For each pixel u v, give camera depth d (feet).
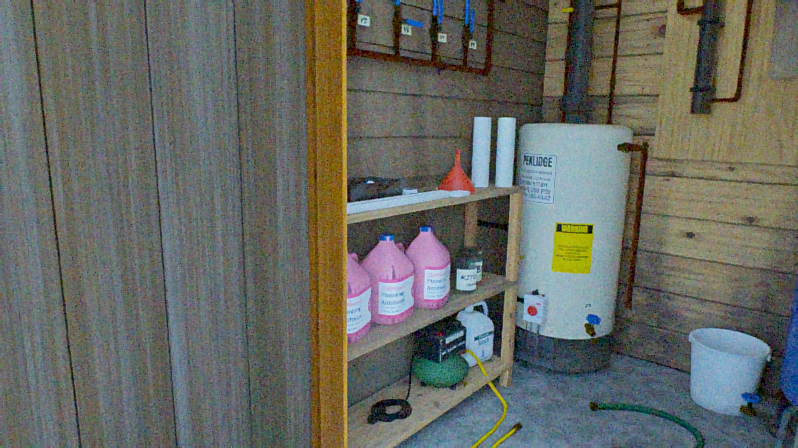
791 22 6.038
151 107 2.602
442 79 6.210
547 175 6.659
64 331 2.467
